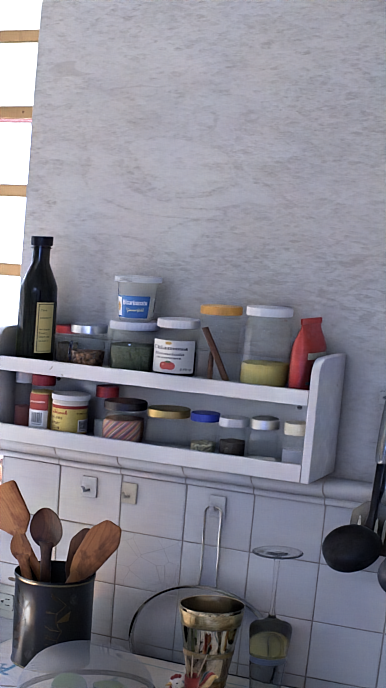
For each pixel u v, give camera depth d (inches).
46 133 78.96
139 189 76.54
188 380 71.58
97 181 77.71
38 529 71.36
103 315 78.34
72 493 80.08
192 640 67.39
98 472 79.12
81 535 70.32
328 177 71.43
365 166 70.45
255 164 73.23
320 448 69.99
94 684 66.99
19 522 72.88
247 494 74.95
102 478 79.04
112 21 76.33
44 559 71.27
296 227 72.51
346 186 71.03
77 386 79.27
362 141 70.38
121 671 64.45
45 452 79.85
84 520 79.90
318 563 73.45
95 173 77.72
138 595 78.73
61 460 79.88
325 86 71.00
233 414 74.93
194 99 74.49
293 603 74.29
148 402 77.25
